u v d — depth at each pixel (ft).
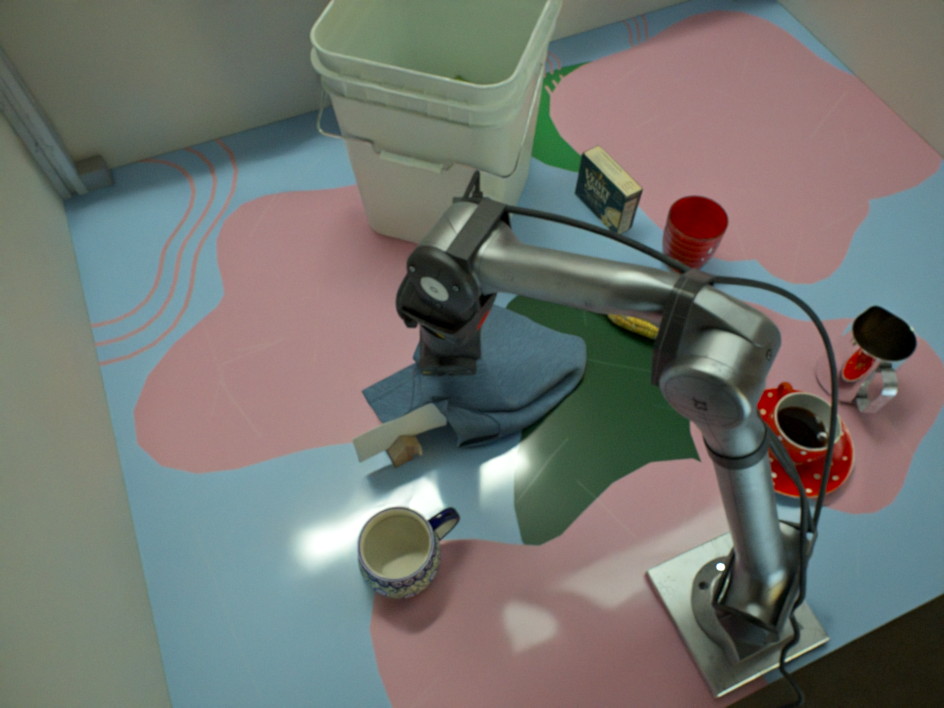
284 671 2.787
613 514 3.097
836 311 3.621
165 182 4.044
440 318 2.176
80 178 3.923
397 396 3.361
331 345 3.517
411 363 3.467
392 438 3.088
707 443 1.982
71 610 2.210
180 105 3.961
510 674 2.782
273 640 2.842
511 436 3.278
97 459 2.938
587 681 2.771
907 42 4.099
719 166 4.114
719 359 1.677
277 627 2.866
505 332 3.515
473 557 3.005
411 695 2.745
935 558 3.009
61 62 3.539
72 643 2.138
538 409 3.267
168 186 4.030
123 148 4.024
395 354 3.492
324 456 3.228
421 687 2.759
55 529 2.311
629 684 2.766
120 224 3.892
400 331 3.558
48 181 3.827
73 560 2.356
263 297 3.658
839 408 3.352
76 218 3.912
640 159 4.141
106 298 3.652
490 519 3.085
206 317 3.596
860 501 3.130
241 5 3.673
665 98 4.394
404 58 3.765
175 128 4.056
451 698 2.740
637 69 4.525
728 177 4.072
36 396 2.566
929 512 3.107
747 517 2.158
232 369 3.449
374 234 3.863
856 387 3.238
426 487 3.156
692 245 3.460
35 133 3.653
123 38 3.567
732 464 1.959
